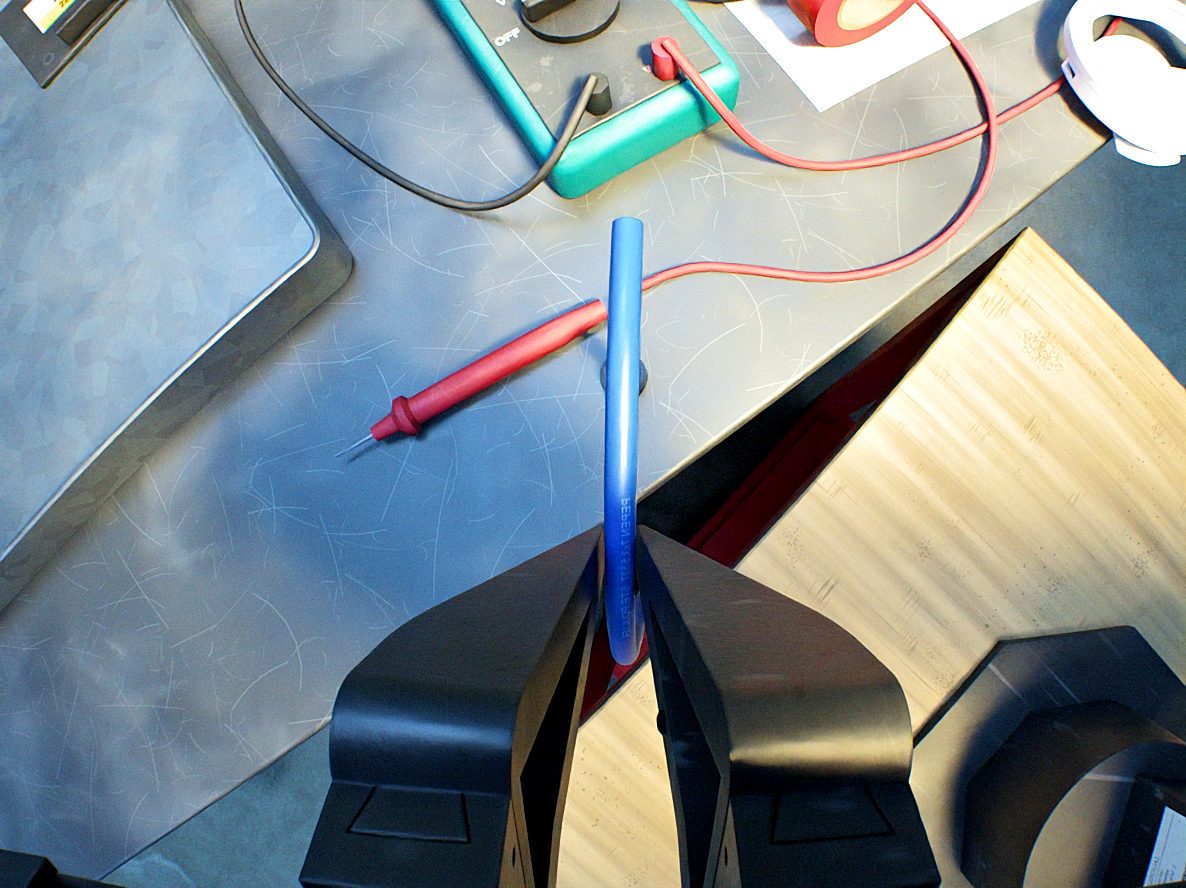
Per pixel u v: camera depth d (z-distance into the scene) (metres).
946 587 0.357
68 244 0.293
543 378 0.269
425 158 0.283
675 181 0.273
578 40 0.243
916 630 0.356
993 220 0.261
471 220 0.278
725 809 0.069
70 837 0.267
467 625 0.088
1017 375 0.364
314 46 0.295
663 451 0.263
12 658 0.279
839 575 0.362
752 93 0.274
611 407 0.126
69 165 0.299
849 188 0.267
